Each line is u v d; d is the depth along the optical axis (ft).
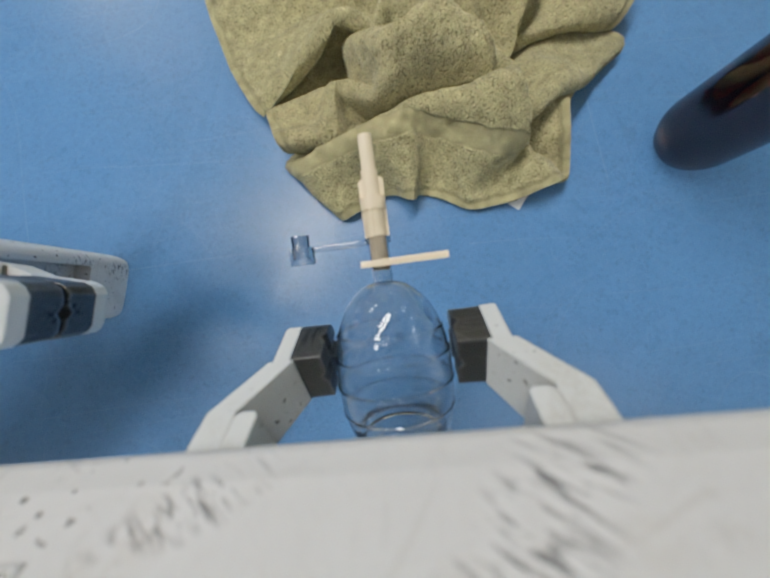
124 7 0.914
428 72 0.669
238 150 0.869
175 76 0.892
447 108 0.685
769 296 0.802
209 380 0.819
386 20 0.793
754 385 0.785
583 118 0.853
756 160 0.832
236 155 0.868
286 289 0.834
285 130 0.744
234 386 0.816
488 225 0.835
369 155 0.293
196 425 0.810
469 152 0.733
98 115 0.888
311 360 0.281
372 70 0.693
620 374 0.795
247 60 0.852
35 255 0.396
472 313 0.290
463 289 0.822
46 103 0.895
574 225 0.829
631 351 0.799
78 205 0.867
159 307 0.838
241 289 0.836
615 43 0.813
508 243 0.829
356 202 0.814
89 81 0.897
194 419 0.811
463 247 0.831
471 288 0.822
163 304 0.838
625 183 0.835
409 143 0.715
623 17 0.797
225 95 0.884
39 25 0.916
